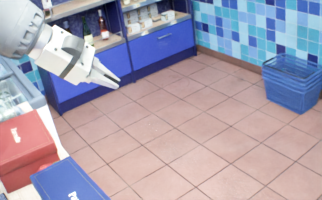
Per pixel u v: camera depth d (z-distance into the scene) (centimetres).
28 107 145.0
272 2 278.0
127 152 252.5
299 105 257.1
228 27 335.4
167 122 278.8
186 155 240.1
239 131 254.3
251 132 250.9
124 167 238.3
